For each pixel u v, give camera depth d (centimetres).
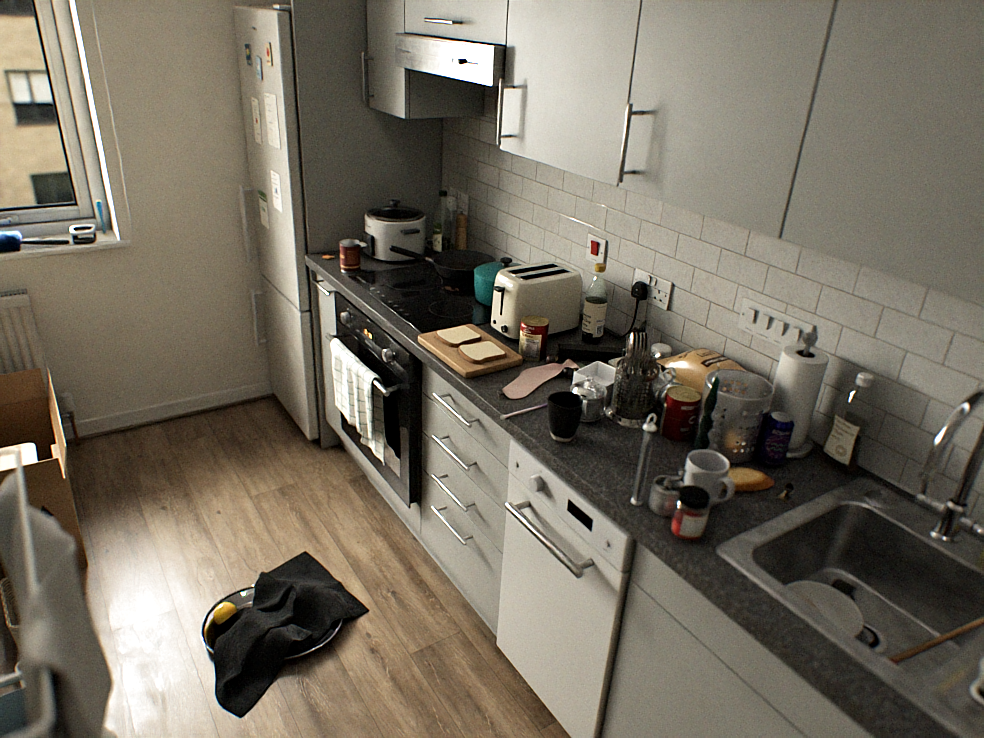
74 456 311.4
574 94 175.6
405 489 244.9
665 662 152.7
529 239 259.2
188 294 324.5
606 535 157.8
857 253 124.1
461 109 261.2
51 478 232.8
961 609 140.4
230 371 350.6
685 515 138.0
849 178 122.5
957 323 143.4
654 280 209.3
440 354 205.6
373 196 289.1
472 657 226.1
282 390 344.3
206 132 301.2
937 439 123.4
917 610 147.7
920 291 148.1
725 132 141.5
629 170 163.5
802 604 126.5
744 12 132.5
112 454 314.1
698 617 141.0
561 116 181.4
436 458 228.8
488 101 262.5
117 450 316.9
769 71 130.8
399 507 265.6
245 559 260.1
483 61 198.2
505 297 215.8
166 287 318.1
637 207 210.7
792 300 173.8
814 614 124.5
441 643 230.5
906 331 152.3
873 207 120.1
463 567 229.1
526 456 179.0
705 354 190.0
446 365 203.3
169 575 251.2
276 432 336.2
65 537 95.4
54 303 296.5
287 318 311.5
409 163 291.7
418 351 213.9
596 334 218.8
